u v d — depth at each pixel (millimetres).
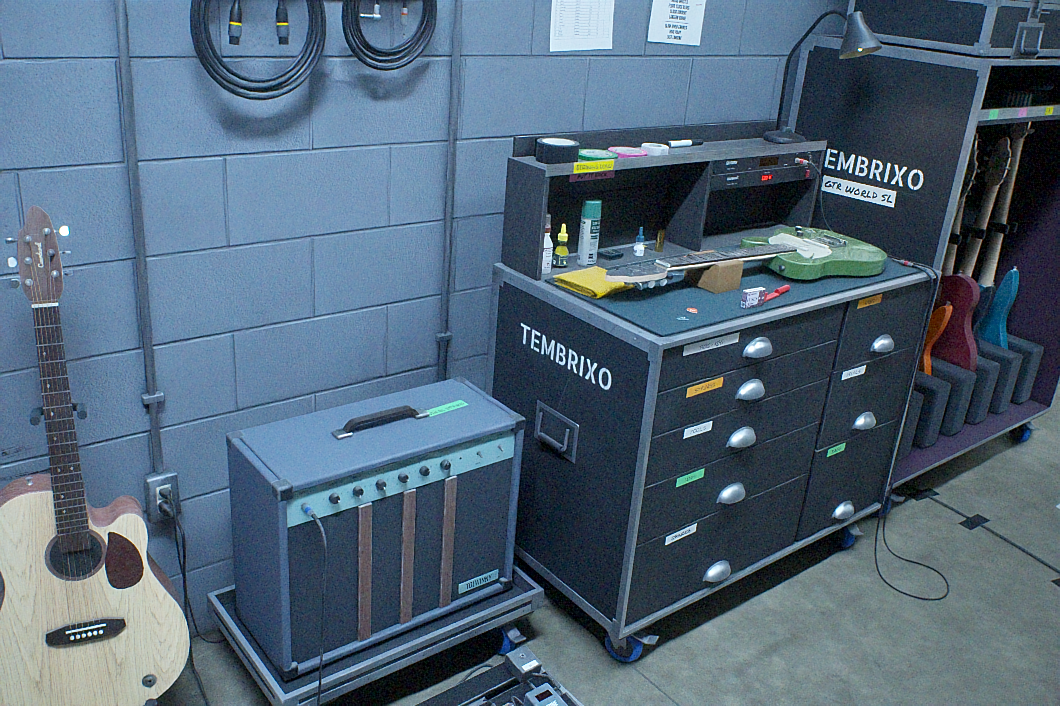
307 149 2134
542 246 2305
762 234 2916
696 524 2359
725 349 2177
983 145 3779
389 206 2319
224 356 2184
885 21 2814
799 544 2722
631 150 2503
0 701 1820
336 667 2122
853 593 2787
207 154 1997
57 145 1809
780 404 2408
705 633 2571
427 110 2292
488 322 2650
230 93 1982
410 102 2255
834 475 2725
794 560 2923
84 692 1888
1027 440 3829
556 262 2436
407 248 2395
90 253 1918
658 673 2412
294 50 2035
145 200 1949
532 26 2396
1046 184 3615
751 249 2466
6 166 1767
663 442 2154
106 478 2107
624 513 2200
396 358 2494
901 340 2694
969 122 2620
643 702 2313
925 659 2536
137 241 1949
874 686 2424
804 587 2797
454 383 2376
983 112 2676
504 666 2244
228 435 2047
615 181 2579
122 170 1900
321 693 2026
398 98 2232
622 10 2559
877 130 2846
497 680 2204
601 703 2300
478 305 2606
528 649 2257
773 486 2540
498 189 2510
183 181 1985
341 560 2047
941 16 2678
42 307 1708
